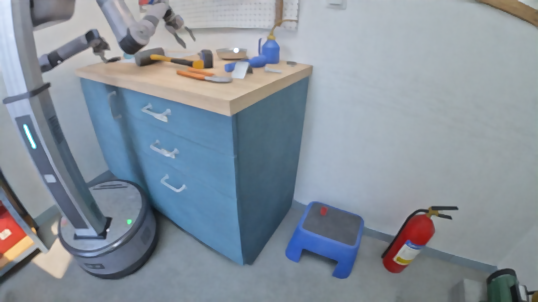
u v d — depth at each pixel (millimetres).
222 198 694
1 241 560
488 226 750
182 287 841
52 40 789
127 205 914
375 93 818
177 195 867
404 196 943
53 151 508
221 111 493
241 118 550
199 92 509
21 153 778
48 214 977
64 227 722
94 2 924
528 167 558
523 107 505
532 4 336
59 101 949
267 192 876
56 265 747
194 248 1036
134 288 785
